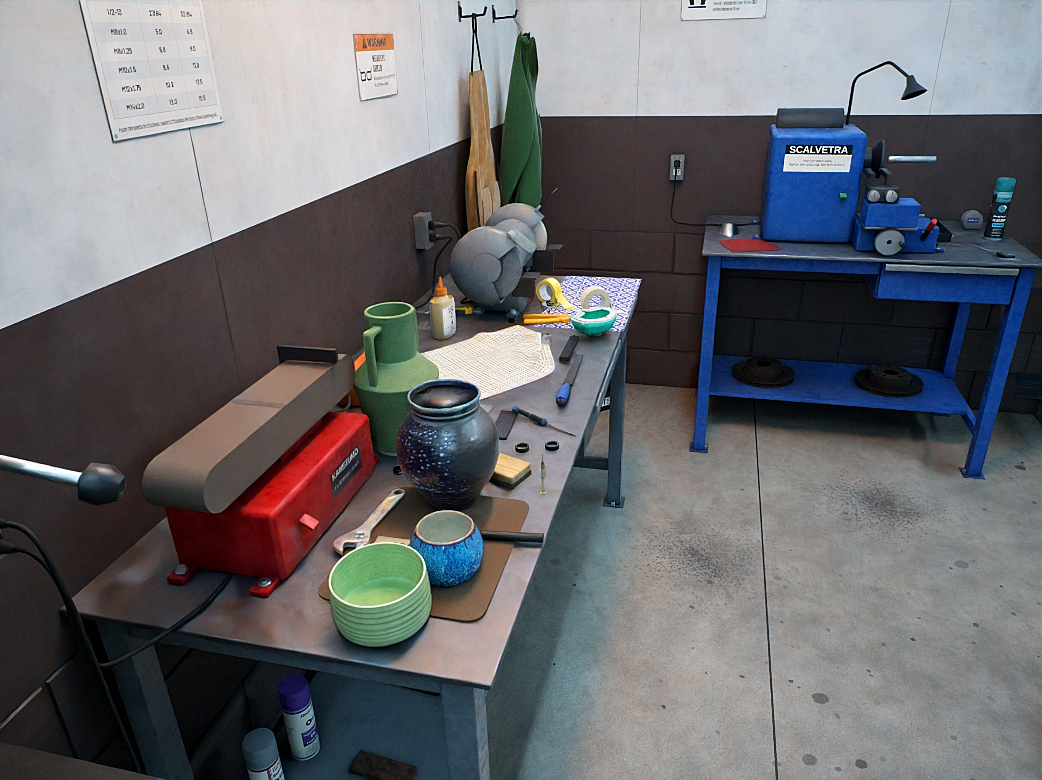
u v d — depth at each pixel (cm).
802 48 321.4
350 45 194.5
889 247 282.8
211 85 142.9
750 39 324.7
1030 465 320.0
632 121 350.1
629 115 349.3
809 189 297.9
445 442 128.5
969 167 324.8
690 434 352.6
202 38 139.4
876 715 206.1
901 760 193.3
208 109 142.6
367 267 214.6
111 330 124.1
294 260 176.8
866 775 189.7
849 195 295.3
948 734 200.0
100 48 117.0
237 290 156.4
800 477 316.3
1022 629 233.8
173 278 137.4
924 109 319.9
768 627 238.5
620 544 278.2
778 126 307.6
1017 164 320.0
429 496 134.4
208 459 111.3
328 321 195.0
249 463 118.2
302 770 171.0
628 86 344.2
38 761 78.8
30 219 107.7
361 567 117.4
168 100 132.2
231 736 166.9
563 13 338.2
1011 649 226.5
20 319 107.5
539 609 247.8
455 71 271.1
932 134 323.0
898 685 215.3
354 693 190.8
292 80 169.9
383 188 220.6
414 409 130.3
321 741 178.0
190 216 140.5
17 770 77.9
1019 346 349.7
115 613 117.1
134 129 125.1
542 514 138.2
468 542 117.6
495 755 197.9
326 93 184.8
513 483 145.9
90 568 123.9
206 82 141.4
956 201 331.4
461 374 195.9
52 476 61.2
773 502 300.1
